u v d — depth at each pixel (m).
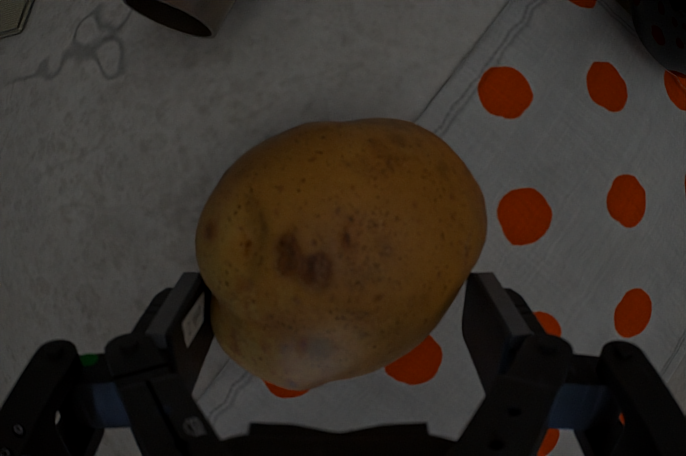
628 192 0.171
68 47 0.182
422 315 0.115
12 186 0.185
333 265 0.106
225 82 0.179
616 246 0.172
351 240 0.108
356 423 0.179
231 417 0.181
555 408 0.095
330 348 0.112
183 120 0.180
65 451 0.076
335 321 0.109
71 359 0.089
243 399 0.181
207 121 0.179
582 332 0.174
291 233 0.107
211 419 0.182
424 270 0.111
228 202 0.115
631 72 0.170
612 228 0.172
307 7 0.176
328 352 0.112
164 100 0.180
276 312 0.111
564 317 0.174
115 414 0.094
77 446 0.086
